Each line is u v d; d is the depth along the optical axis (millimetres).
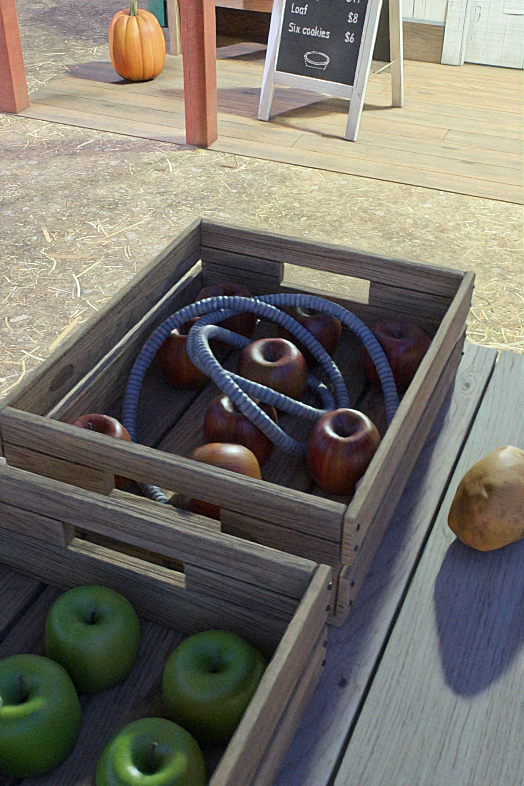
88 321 941
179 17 4192
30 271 2692
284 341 1001
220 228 1109
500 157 3361
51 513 754
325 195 3111
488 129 3575
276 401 910
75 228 2909
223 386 886
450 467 963
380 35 3570
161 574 753
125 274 2681
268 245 1095
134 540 730
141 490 914
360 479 862
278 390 973
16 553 807
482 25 4085
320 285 2638
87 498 733
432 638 788
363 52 3351
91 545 778
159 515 718
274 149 3408
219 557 701
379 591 828
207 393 1041
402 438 831
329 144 3449
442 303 1046
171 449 963
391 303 1073
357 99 3411
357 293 2605
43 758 647
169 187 3153
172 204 3049
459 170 3267
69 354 911
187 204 3050
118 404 1024
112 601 717
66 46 4390
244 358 984
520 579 841
